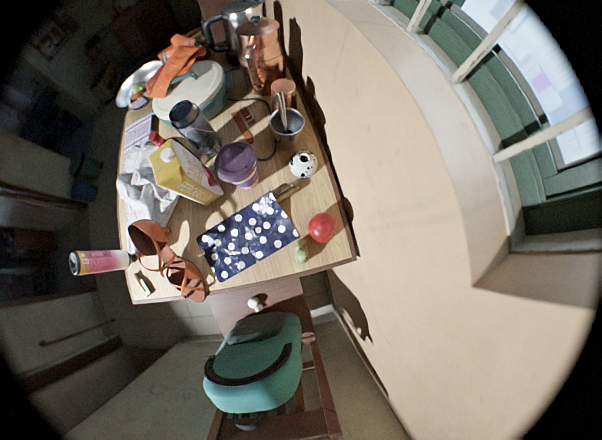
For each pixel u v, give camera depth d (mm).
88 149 1288
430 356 167
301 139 442
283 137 370
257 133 445
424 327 188
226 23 317
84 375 446
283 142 397
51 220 893
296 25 307
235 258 410
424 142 140
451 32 107
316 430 263
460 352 112
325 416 299
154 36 1164
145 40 1147
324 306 1111
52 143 1307
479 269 111
